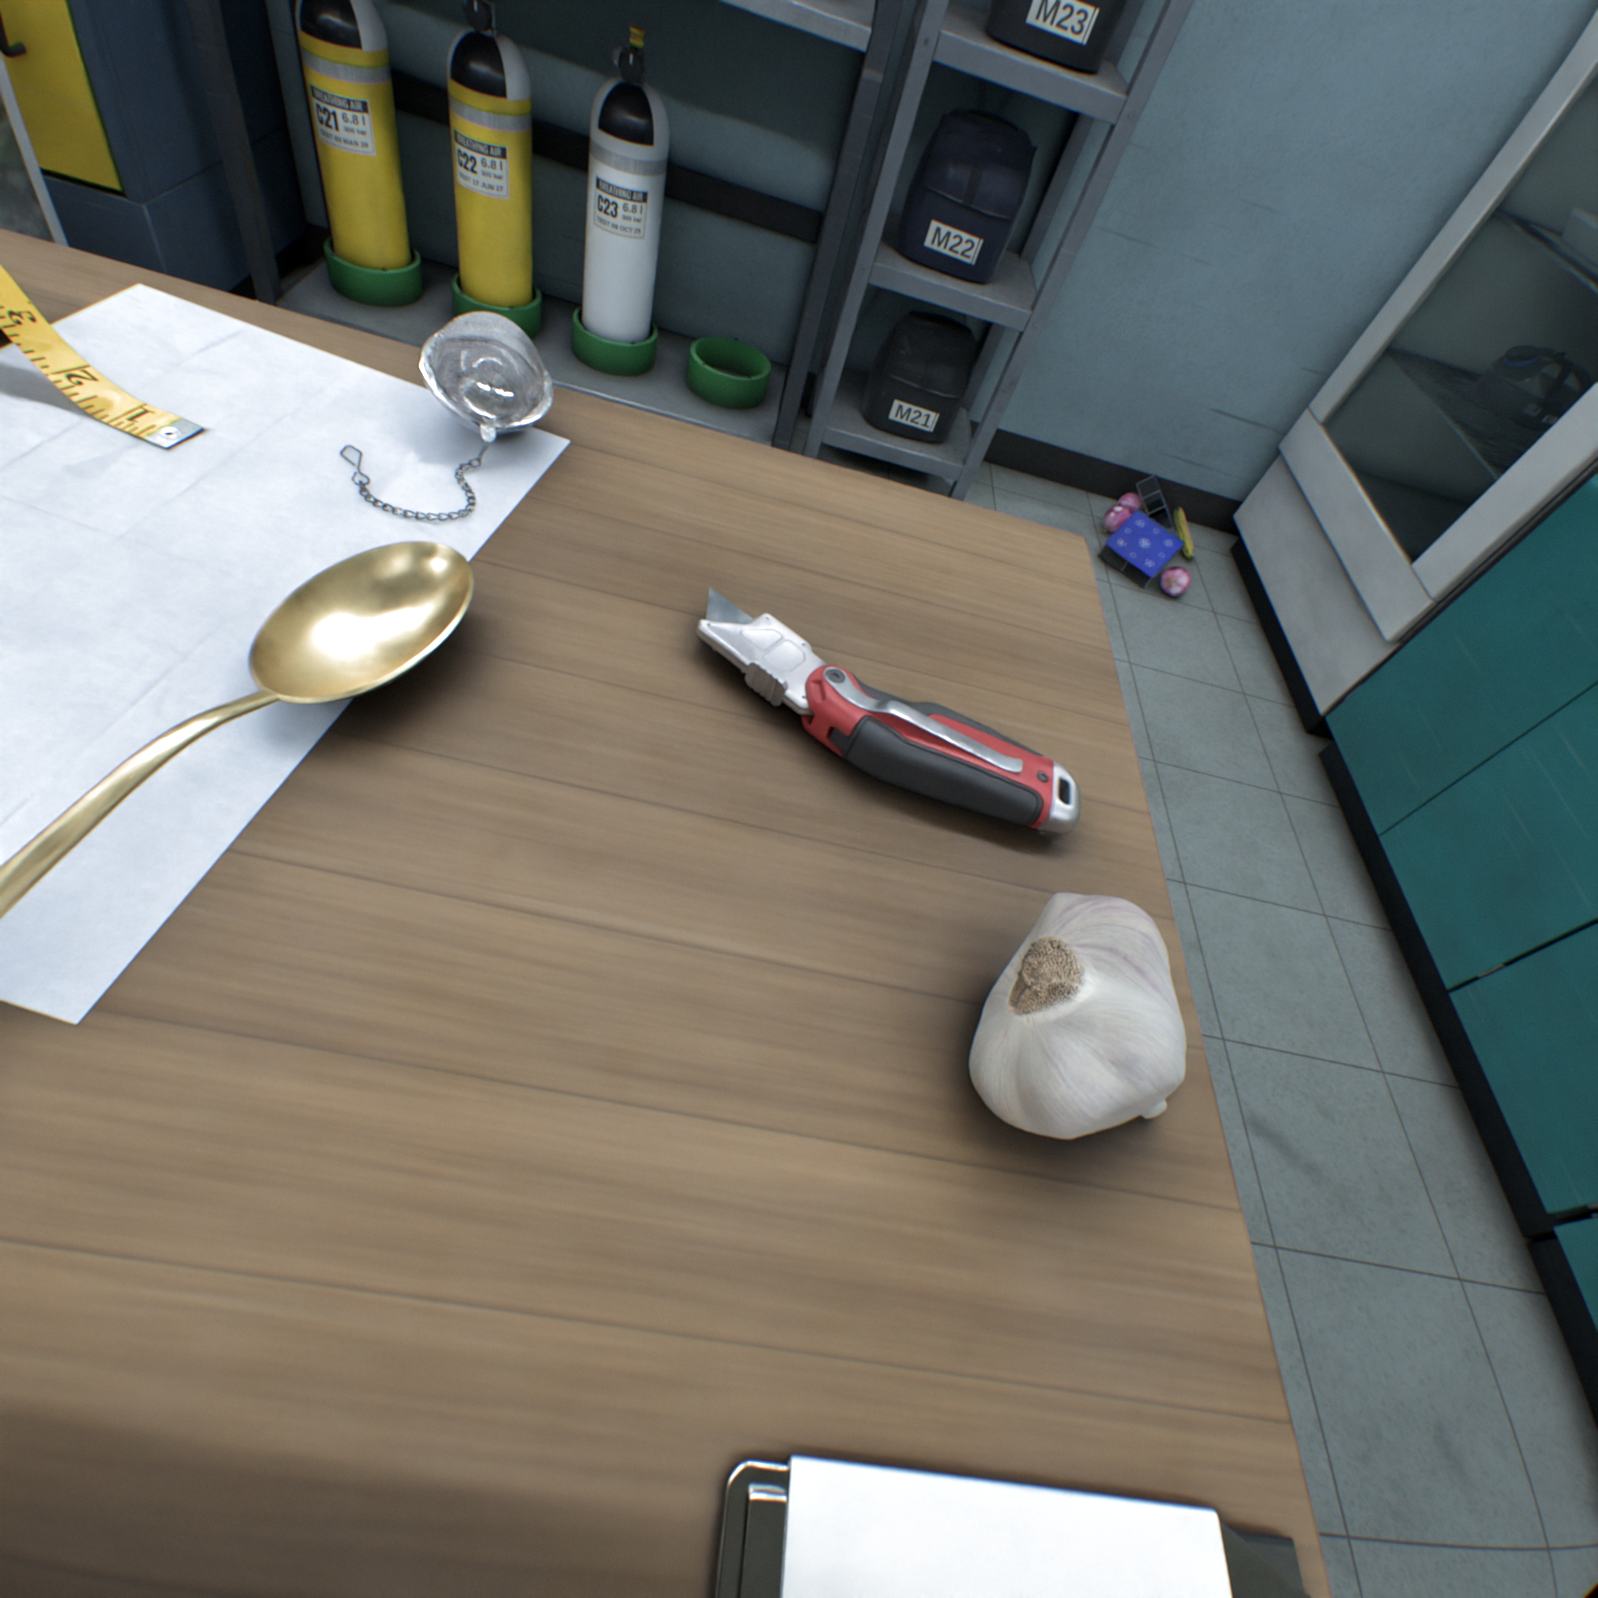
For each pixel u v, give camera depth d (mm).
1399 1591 941
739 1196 208
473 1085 209
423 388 384
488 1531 161
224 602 282
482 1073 211
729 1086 225
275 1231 182
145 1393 162
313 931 223
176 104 1542
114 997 202
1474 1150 1329
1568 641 1315
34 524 283
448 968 226
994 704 346
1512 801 1345
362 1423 166
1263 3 1575
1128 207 1841
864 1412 187
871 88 1415
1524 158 1594
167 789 237
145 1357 165
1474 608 1490
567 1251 192
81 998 200
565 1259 191
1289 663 2016
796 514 395
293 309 1795
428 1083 207
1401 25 1577
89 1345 164
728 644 310
